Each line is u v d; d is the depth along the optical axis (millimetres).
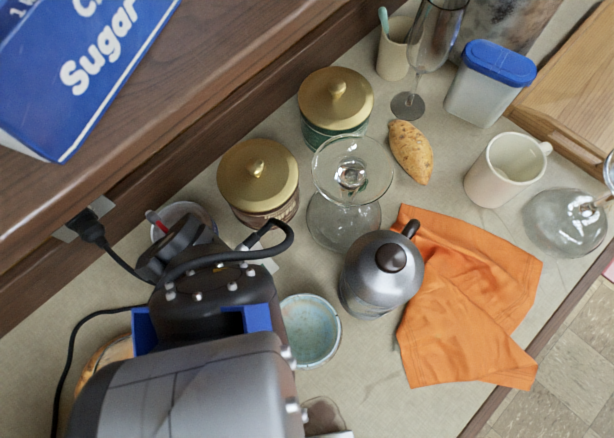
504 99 571
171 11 203
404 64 638
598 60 684
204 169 616
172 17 205
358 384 522
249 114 603
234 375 127
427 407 514
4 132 152
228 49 199
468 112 631
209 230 340
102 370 141
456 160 629
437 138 642
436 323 526
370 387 521
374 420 508
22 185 174
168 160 533
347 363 530
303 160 626
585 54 687
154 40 199
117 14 170
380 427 506
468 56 541
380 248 368
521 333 545
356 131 567
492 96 577
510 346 526
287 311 523
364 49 697
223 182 513
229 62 197
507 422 1327
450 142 640
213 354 138
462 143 639
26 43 139
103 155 179
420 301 536
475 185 572
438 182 617
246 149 527
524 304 548
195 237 332
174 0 202
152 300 198
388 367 529
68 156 176
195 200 603
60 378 515
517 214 601
